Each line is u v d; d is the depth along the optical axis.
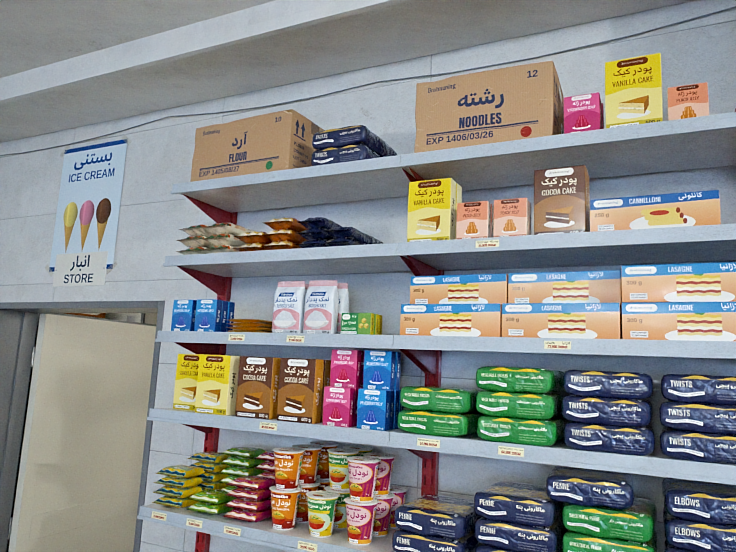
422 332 1.550
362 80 2.139
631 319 1.333
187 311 1.927
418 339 1.539
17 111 2.667
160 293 2.412
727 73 1.611
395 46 1.985
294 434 1.649
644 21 1.731
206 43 1.973
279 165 1.856
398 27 1.874
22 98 2.528
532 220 1.783
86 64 2.283
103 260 2.587
